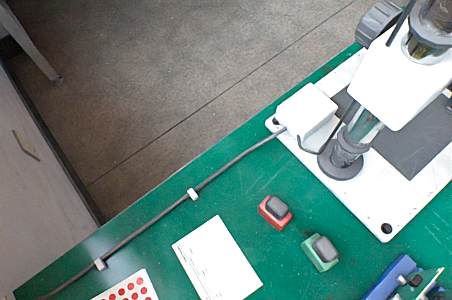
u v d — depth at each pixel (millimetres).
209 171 474
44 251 626
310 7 1610
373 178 436
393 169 440
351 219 432
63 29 1660
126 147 1353
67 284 413
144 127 1388
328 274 405
